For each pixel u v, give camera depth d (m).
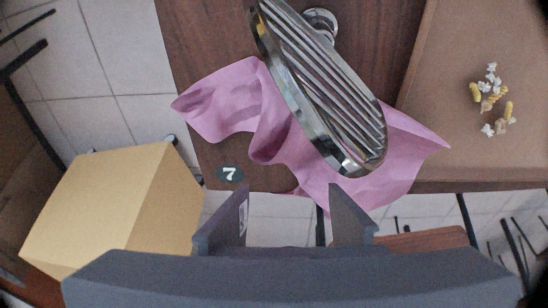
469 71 0.250
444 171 0.350
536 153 0.320
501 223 1.800
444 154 0.337
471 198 1.628
